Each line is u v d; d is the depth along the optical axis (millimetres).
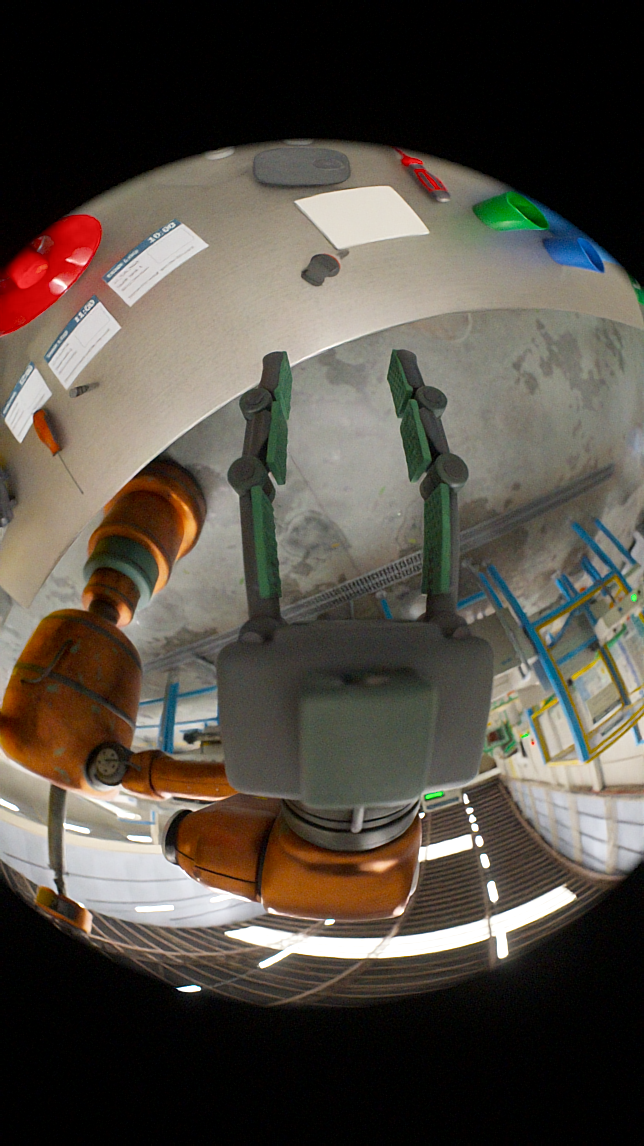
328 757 54
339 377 937
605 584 1162
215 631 2054
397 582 1877
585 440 1086
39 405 177
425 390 102
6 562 326
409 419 108
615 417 886
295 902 58
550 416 1012
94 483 284
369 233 109
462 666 73
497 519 1554
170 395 233
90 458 258
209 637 2106
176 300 154
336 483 1303
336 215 90
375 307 187
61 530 319
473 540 1669
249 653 81
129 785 333
